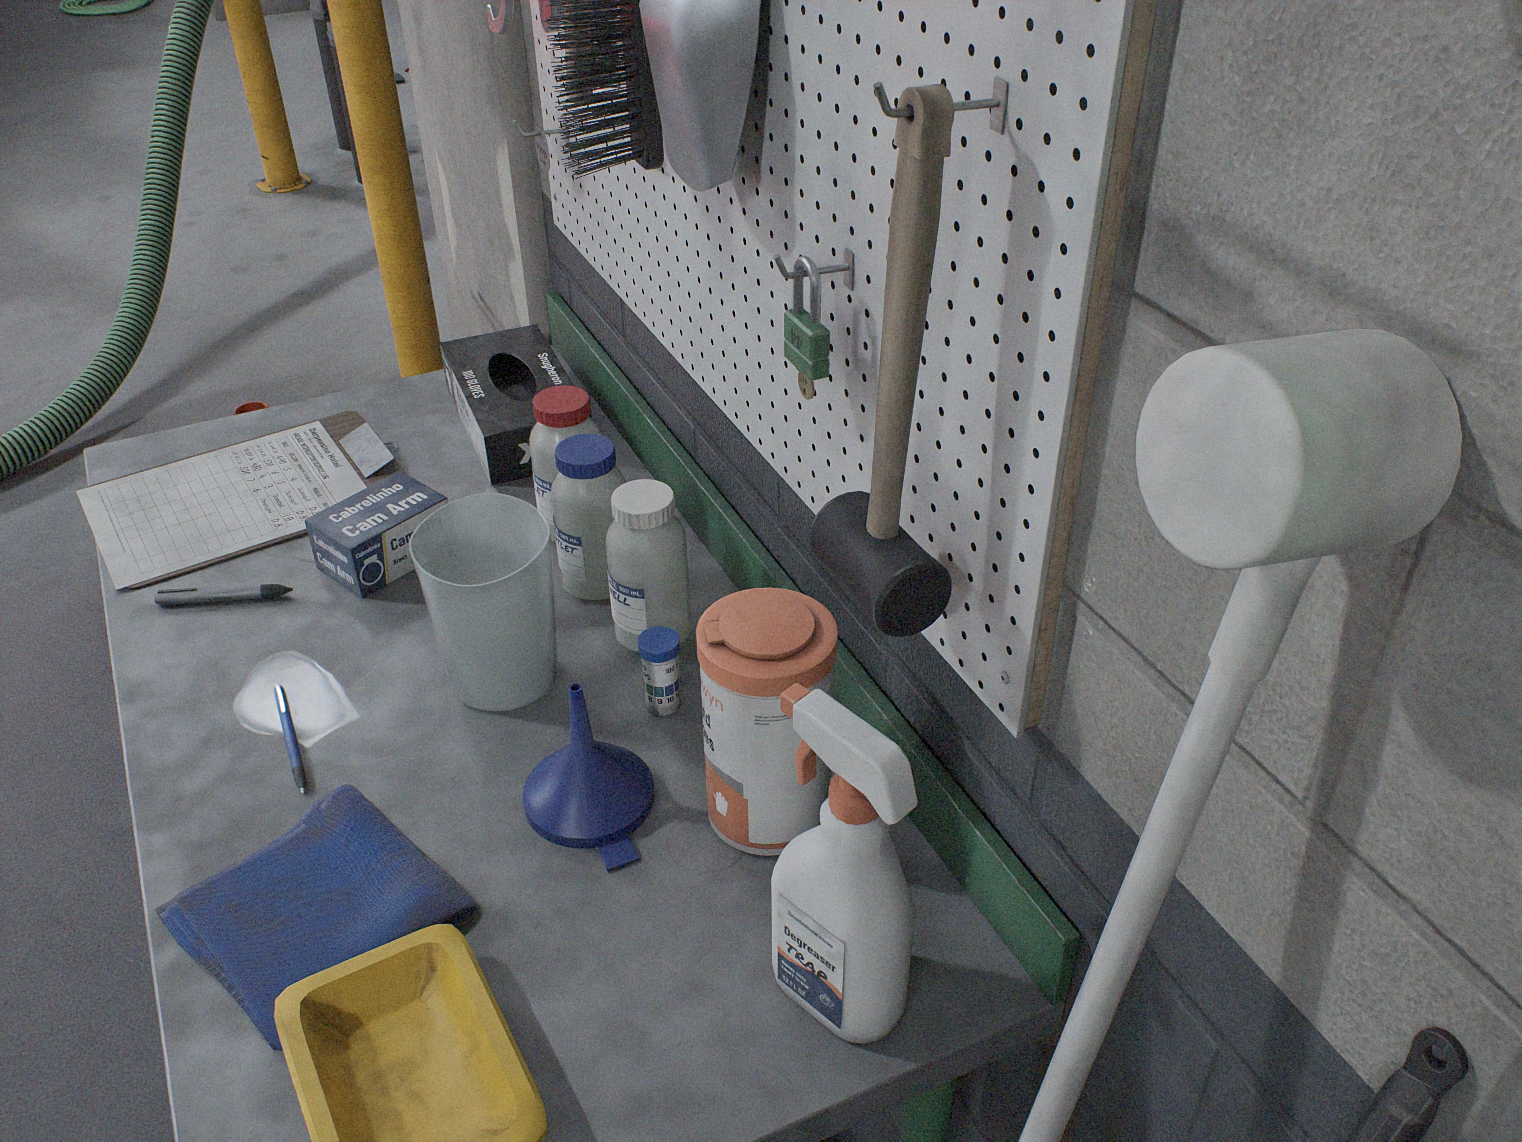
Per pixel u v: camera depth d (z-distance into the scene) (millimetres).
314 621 1320
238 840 1094
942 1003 965
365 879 1048
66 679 2607
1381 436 509
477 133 1791
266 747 1180
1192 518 544
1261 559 518
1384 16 512
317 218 4430
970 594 900
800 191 969
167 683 1249
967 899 1039
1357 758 634
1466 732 570
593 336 1652
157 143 3570
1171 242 655
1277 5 557
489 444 1479
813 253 977
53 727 2500
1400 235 532
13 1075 1924
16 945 2105
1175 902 810
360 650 1284
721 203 1111
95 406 3309
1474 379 519
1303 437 493
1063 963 931
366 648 1286
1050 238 711
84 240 4305
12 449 3147
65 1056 1947
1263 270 605
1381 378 518
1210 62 600
